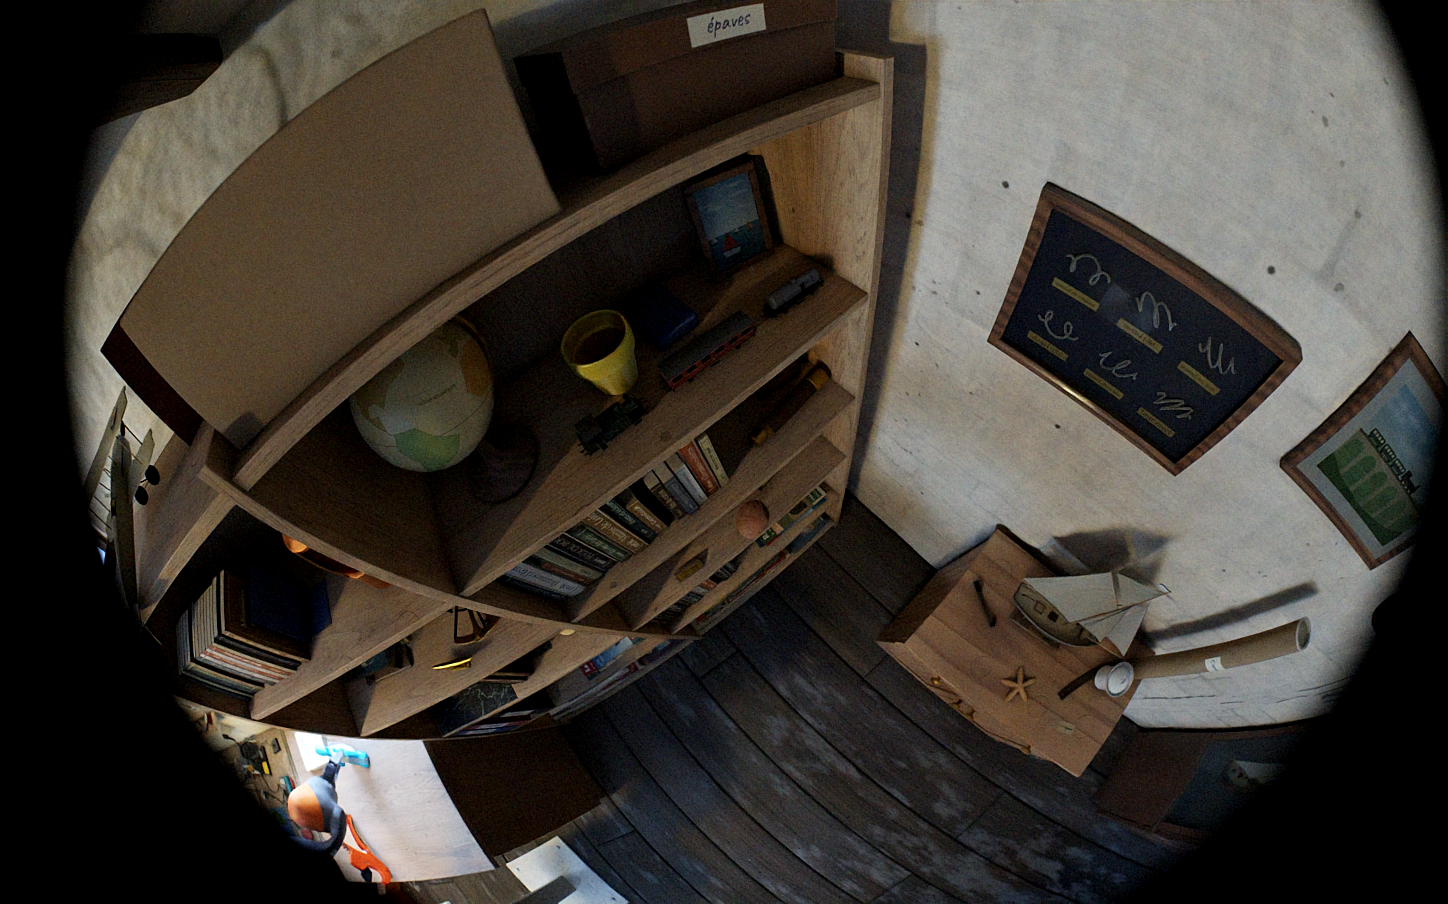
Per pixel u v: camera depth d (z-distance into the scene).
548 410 0.572
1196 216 0.303
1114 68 0.307
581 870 0.527
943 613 0.822
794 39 0.369
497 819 0.412
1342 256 0.127
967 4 0.406
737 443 0.852
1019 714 0.573
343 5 0.215
